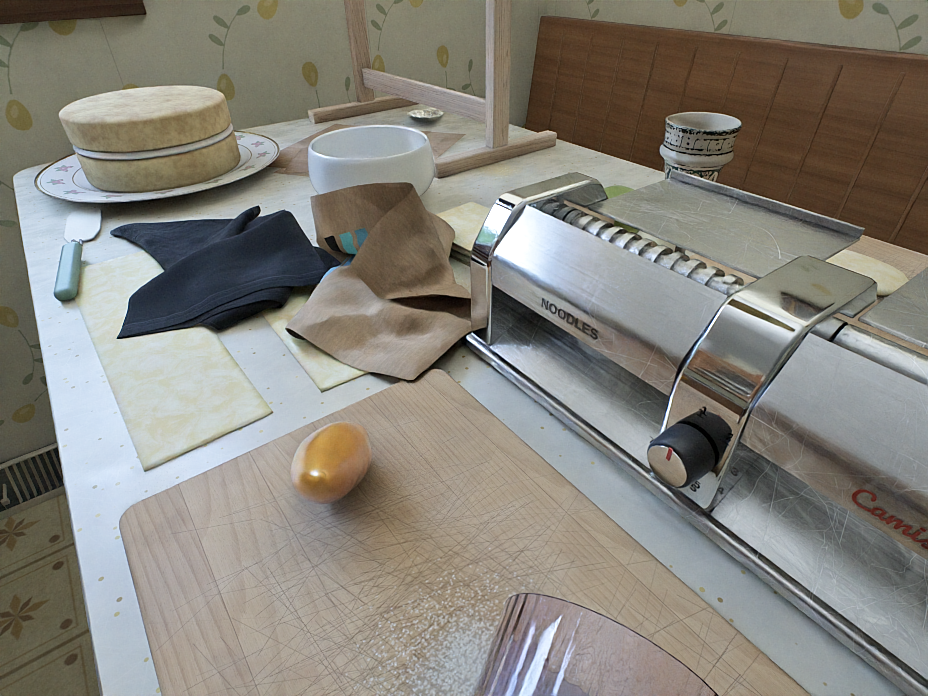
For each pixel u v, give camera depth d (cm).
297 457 26.6
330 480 24.6
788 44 103.0
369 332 44.8
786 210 38.7
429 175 65.9
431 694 22.8
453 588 26.6
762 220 38.1
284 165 82.0
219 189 74.8
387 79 97.4
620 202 41.1
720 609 26.7
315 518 29.9
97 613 27.0
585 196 40.3
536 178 76.6
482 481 31.8
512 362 40.1
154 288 50.6
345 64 125.1
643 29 125.3
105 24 96.9
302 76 120.7
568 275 33.0
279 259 53.4
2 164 97.4
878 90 94.0
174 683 23.3
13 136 96.6
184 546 28.6
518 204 36.9
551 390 37.5
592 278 32.0
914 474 20.7
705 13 117.3
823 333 26.1
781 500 28.3
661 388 28.9
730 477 28.3
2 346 110.6
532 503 30.5
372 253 45.4
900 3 91.4
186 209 69.2
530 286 34.9
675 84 122.5
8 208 100.8
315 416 38.2
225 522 29.8
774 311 25.4
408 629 25.0
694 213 39.3
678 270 33.8
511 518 29.8
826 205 104.6
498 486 31.5
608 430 34.2
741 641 24.4
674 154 58.8
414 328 44.9
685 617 25.3
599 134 142.2
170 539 29.0
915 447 21.0
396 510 30.3
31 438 122.2
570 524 29.4
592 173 77.9
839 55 97.1
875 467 21.5
